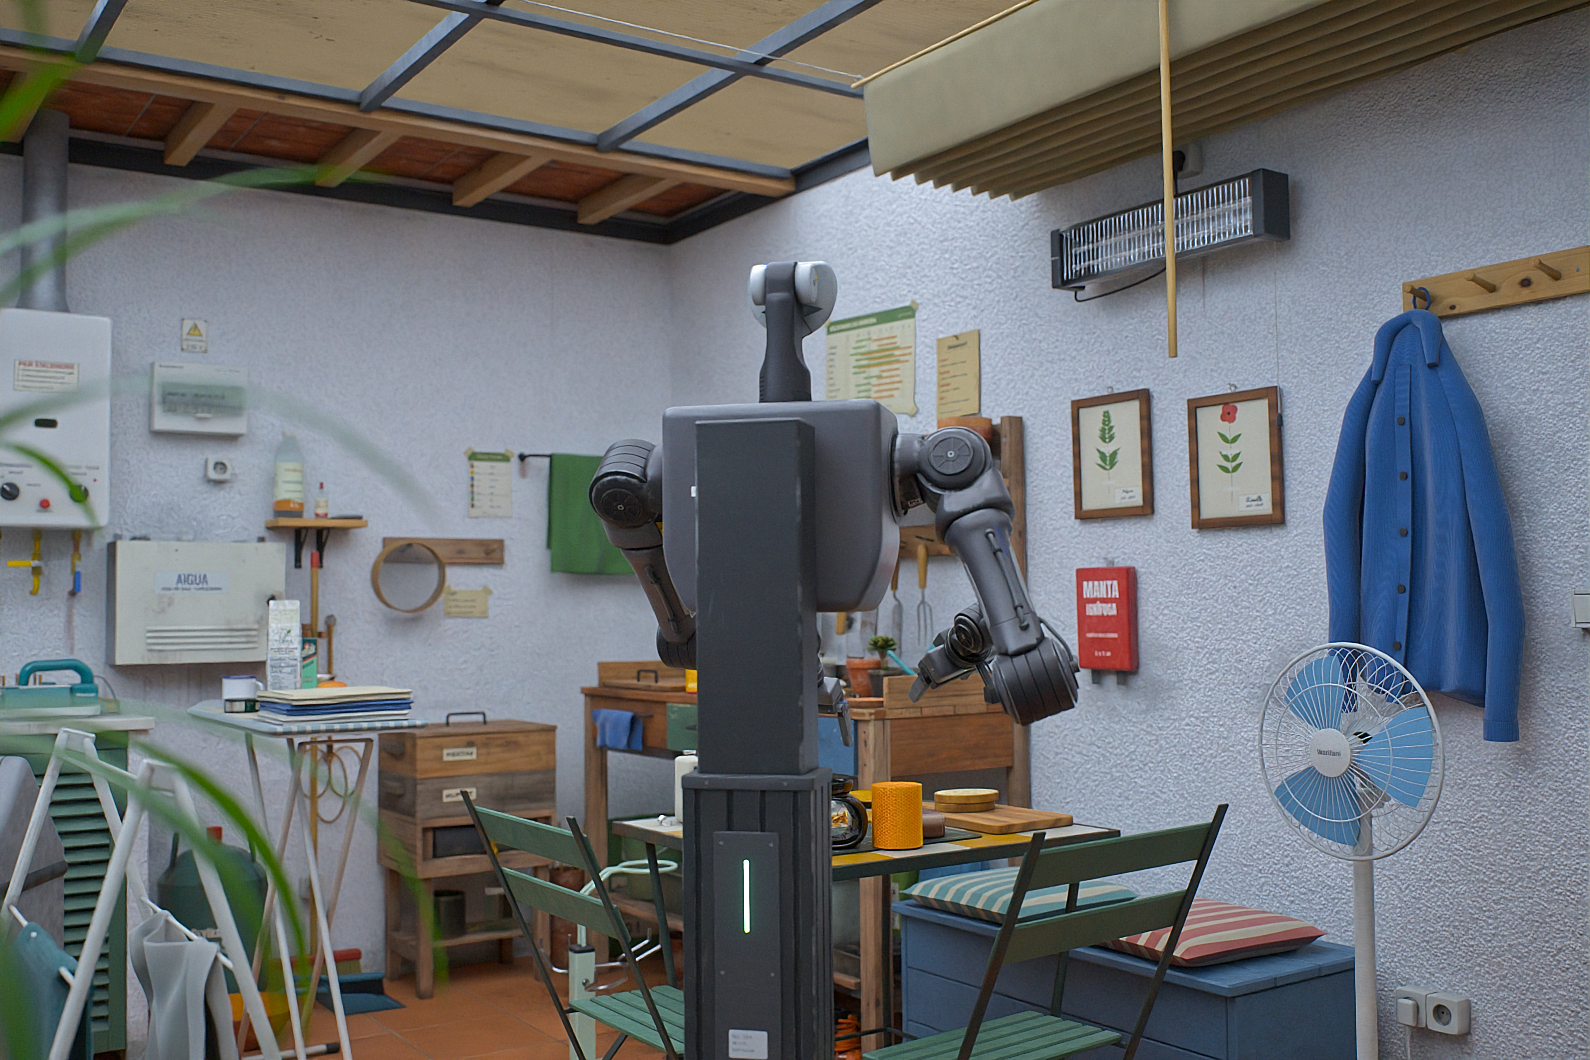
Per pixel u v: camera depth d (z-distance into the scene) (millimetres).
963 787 3985
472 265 4929
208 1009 1796
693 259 5210
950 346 4058
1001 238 3907
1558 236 2678
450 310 4879
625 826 2803
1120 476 3525
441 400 4847
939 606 4082
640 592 5216
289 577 4550
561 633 5042
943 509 1937
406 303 4798
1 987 483
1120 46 2885
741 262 4952
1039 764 3749
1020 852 2536
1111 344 3578
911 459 1961
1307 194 3127
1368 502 2840
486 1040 3942
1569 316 2660
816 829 1799
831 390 4512
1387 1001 2930
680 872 4453
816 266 2061
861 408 1912
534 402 5028
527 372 5019
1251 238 3114
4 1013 479
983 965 3204
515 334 5003
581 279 5149
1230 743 3264
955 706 3639
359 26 3464
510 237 5010
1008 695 1843
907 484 1981
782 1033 1773
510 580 4950
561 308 5100
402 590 4746
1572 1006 2626
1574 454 2647
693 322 5199
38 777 3651
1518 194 2742
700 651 1835
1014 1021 2433
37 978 1672
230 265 4498
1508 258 2756
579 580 5089
